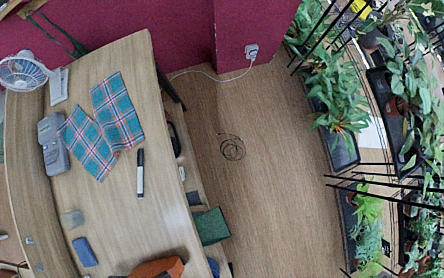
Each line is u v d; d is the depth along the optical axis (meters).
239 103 1.365
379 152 1.299
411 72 0.457
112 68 0.475
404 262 0.505
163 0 0.697
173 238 0.406
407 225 0.521
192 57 1.288
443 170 0.910
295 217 1.234
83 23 0.622
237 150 1.314
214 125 1.341
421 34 0.359
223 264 0.968
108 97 0.457
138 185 0.411
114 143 0.407
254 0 0.688
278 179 1.280
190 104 1.366
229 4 0.686
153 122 0.449
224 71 1.370
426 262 0.455
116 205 0.417
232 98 1.371
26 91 0.383
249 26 0.882
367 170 1.278
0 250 1.089
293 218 1.234
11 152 0.299
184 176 1.034
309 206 1.245
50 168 0.398
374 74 0.673
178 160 1.067
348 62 1.080
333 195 1.254
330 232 1.206
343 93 1.006
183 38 1.037
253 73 1.402
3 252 1.089
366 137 1.317
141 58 0.478
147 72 0.471
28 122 0.382
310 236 1.207
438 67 1.473
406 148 0.492
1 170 1.272
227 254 1.196
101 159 0.431
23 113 0.365
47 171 0.396
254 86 1.386
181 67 1.383
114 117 0.448
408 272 0.477
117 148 0.403
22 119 0.358
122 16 0.696
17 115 0.339
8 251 1.102
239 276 1.164
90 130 0.443
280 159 1.302
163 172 0.431
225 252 1.199
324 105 1.134
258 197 1.262
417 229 0.470
